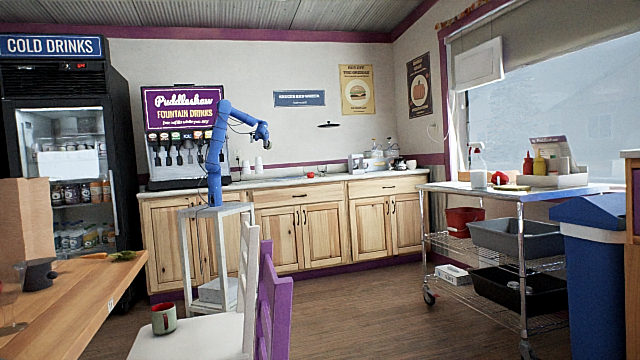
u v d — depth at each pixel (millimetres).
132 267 1325
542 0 2239
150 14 3143
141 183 3374
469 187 2134
